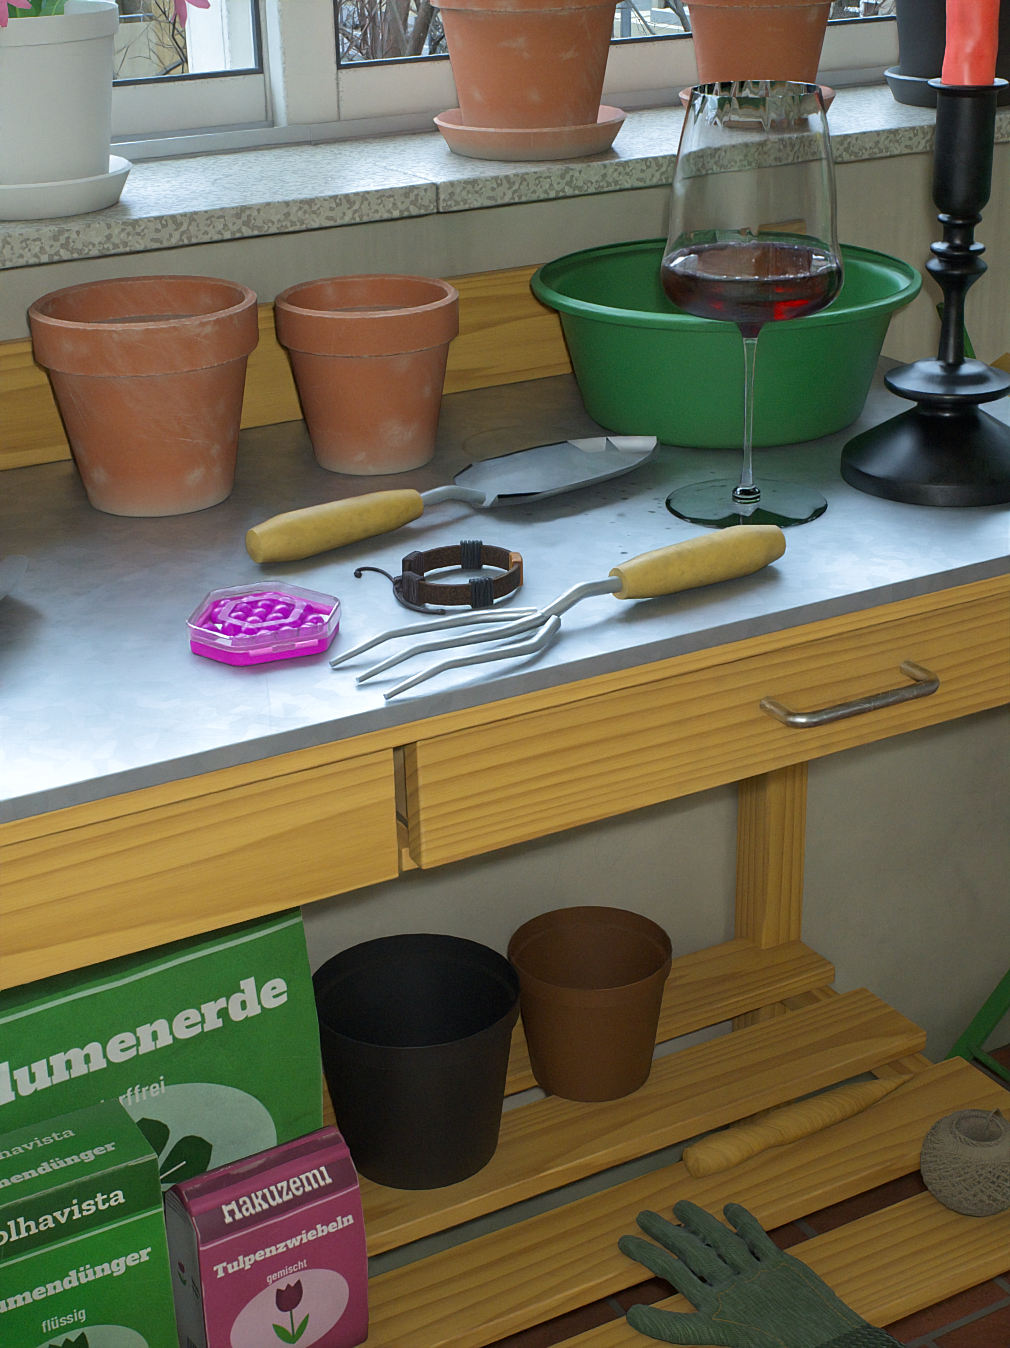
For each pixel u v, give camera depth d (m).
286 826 1.017
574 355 1.405
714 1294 1.387
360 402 1.305
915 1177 1.926
